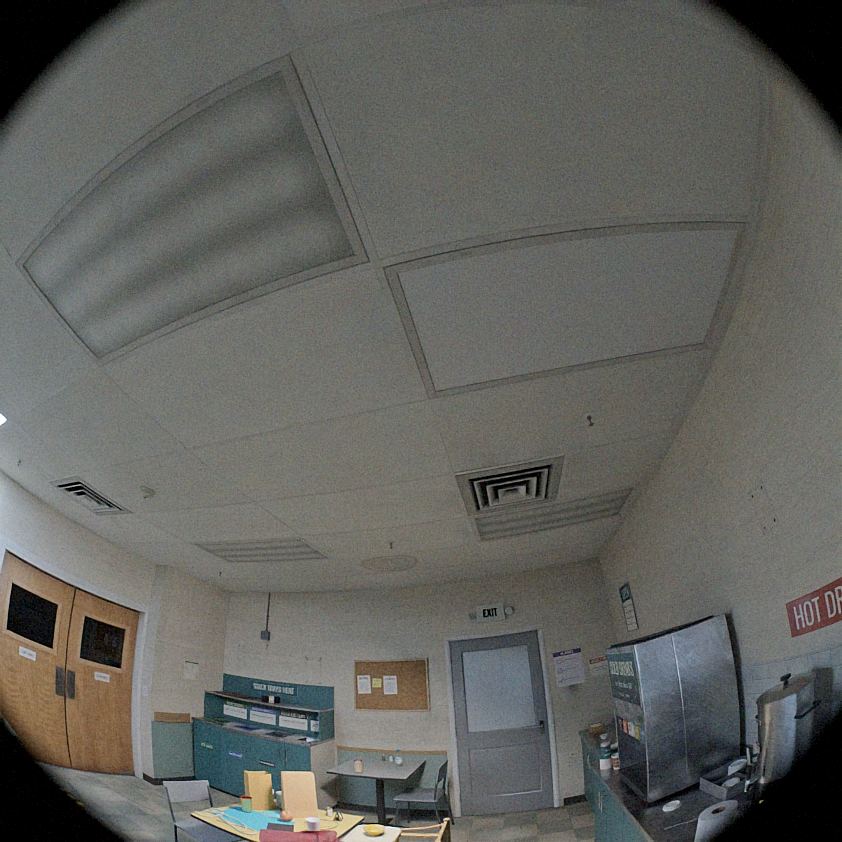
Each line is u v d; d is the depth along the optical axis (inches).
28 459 65.61
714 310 42.13
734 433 47.35
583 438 66.98
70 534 97.26
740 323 40.92
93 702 76.98
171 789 44.52
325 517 90.03
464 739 112.21
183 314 40.03
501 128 26.22
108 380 47.15
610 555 127.01
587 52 19.16
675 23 13.40
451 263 37.91
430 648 139.09
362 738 119.27
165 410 54.17
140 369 46.31
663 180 28.53
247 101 22.36
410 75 22.26
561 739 102.74
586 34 17.62
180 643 128.45
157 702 100.96
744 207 28.73
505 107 24.57
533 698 116.86
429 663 135.20
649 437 68.13
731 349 44.69
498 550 120.03
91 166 22.30
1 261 25.49
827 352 24.11
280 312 41.52
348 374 50.66
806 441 30.00
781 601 33.07
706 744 33.21
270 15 15.87
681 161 26.33
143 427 57.45
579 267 38.21
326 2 15.79
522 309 43.10
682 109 21.57
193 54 17.00
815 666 20.32
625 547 109.28
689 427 62.56
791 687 19.05
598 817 48.19
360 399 54.98
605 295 41.25
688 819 18.67
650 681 45.20
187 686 121.18
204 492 78.18
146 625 120.15
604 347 48.33
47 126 15.51
